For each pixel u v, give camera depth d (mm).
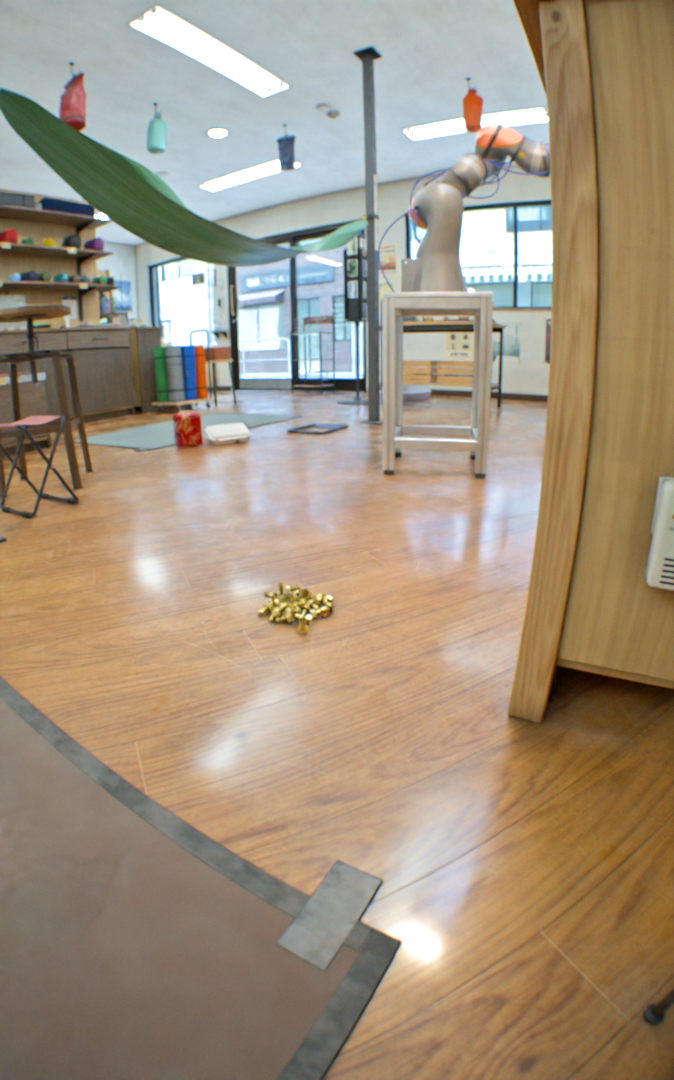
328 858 394
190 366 4233
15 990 239
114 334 3883
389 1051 227
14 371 1770
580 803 430
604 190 383
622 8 311
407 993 268
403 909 340
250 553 1121
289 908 340
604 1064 194
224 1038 232
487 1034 231
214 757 522
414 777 490
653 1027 209
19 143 3164
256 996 265
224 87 2853
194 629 800
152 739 545
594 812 416
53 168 1274
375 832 422
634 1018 220
